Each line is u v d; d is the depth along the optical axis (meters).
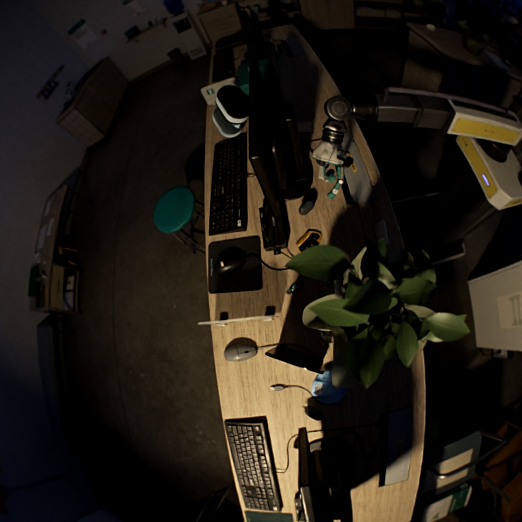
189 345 1.769
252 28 0.916
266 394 0.688
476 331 1.187
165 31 2.558
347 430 0.591
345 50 2.329
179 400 1.660
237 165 0.912
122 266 2.151
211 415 1.571
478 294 1.177
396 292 0.362
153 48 2.833
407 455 0.498
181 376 1.714
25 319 1.679
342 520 0.266
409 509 0.388
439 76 1.140
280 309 0.755
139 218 2.253
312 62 1.058
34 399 1.411
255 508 0.531
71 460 1.436
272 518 0.514
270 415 0.664
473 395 1.090
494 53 0.782
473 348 1.210
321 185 0.834
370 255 0.401
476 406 1.046
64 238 2.521
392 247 0.715
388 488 0.465
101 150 2.942
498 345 0.900
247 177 0.902
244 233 0.855
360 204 0.780
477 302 1.190
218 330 0.784
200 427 1.558
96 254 2.315
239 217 0.850
